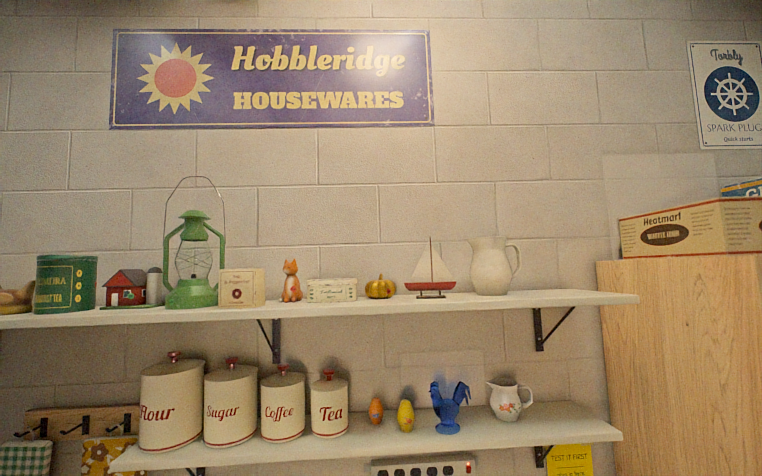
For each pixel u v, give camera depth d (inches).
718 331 26.98
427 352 39.00
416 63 42.38
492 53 43.12
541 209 41.37
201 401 33.60
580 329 40.13
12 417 36.19
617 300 30.06
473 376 38.98
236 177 39.94
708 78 44.15
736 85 44.25
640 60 44.04
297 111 41.00
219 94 40.74
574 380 39.50
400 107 41.70
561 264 40.81
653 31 44.55
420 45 42.64
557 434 31.26
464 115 42.10
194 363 33.80
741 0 45.67
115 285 33.32
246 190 39.84
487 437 31.14
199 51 41.16
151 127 39.94
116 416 35.87
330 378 34.03
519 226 41.02
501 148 41.90
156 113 40.14
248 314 28.39
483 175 41.44
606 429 31.88
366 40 42.36
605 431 31.52
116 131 39.79
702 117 43.55
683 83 44.01
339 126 41.07
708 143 43.23
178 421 31.04
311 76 41.53
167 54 40.92
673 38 44.59
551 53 43.52
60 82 40.04
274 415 31.42
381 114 41.49
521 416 35.20
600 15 44.41
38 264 30.97
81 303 32.08
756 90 44.32
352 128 41.23
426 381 38.67
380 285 34.13
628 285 35.85
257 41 41.64
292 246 39.45
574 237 41.22
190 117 40.29
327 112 41.18
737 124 43.70
